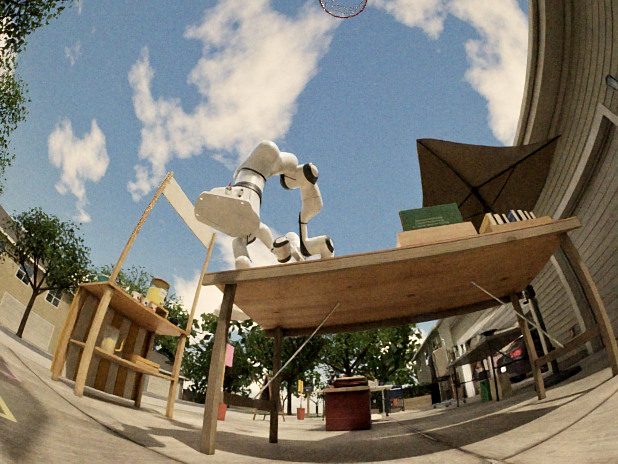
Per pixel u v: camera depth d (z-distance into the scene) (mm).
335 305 1240
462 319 7245
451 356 4499
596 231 1876
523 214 982
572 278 2407
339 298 1177
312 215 1328
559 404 465
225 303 954
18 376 400
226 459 554
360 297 1171
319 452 803
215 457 554
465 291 1165
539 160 1954
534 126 2368
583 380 589
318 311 1301
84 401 738
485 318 5634
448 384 8478
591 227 1978
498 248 869
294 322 1435
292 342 14128
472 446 472
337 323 1447
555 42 1311
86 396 921
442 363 4463
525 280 1117
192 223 2318
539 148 1880
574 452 120
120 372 1491
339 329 1460
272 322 1444
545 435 274
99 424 474
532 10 1183
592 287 534
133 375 1616
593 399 273
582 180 1949
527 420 497
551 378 1113
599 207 1762
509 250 881
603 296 1711
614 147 1236
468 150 1979
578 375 816
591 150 1578
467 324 6816
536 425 388
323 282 1055
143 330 1893
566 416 304
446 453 488
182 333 1882
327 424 1878
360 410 1900
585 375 670
